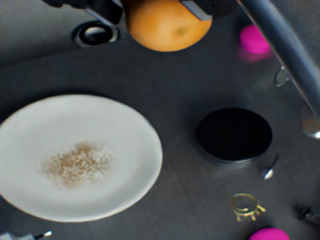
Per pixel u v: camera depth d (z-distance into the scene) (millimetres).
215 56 748
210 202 653
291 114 707
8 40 1060
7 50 1049
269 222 641
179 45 448
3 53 1046
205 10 416
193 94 721
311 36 151
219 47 755
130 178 655
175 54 749
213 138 650
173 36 436
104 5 456
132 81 730
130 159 667
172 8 423
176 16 425
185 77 733
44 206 635
